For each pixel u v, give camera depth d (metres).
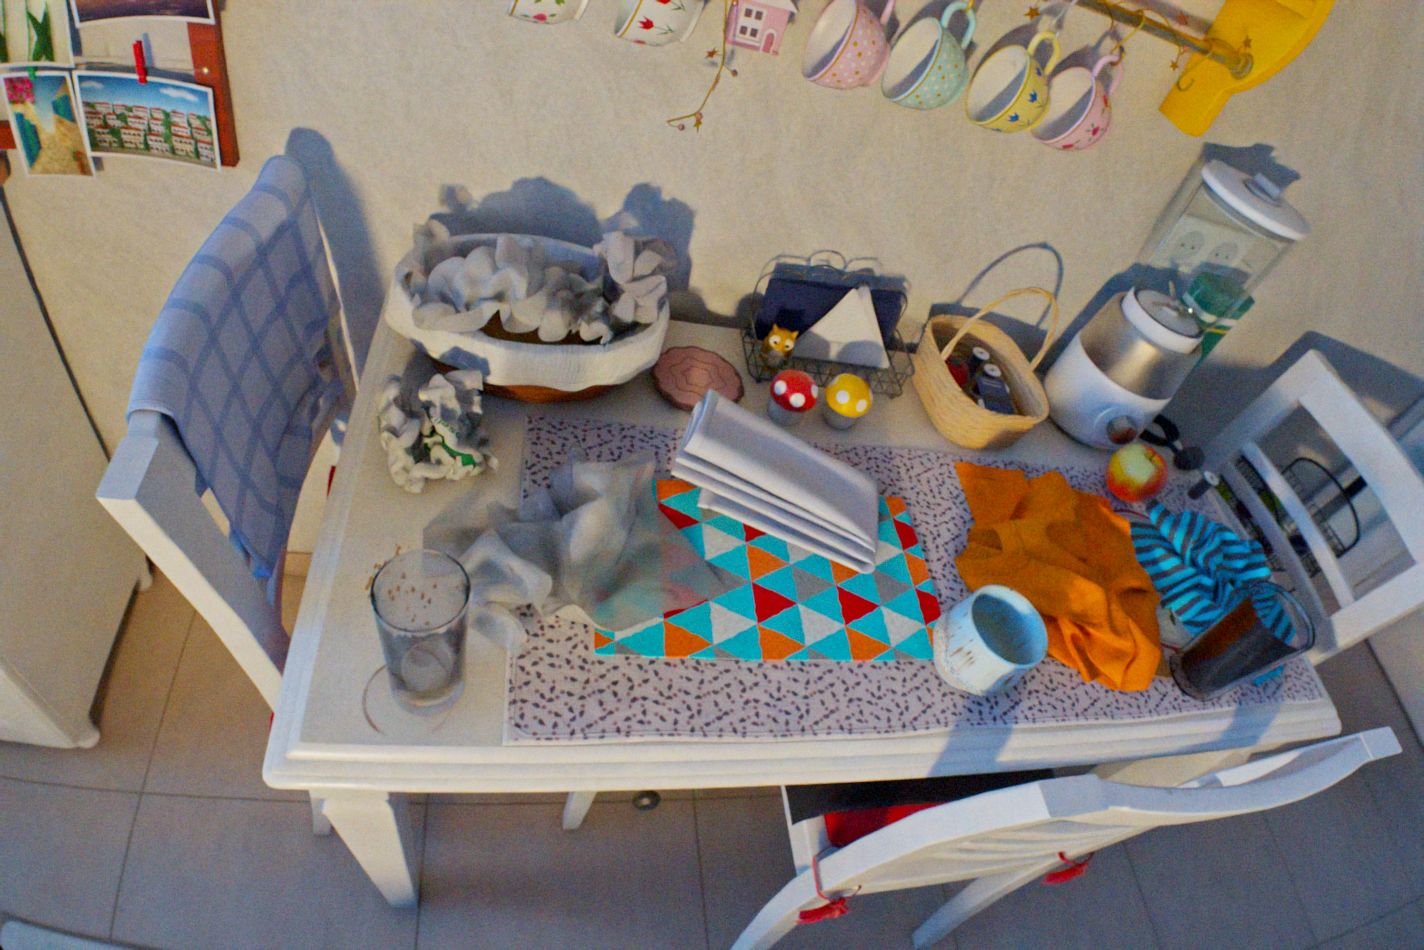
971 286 1.056
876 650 0.731
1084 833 0.661
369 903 1.078
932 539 0.856
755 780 0.638
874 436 0.949
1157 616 0.873
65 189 0.769
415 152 0.813
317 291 0.770
